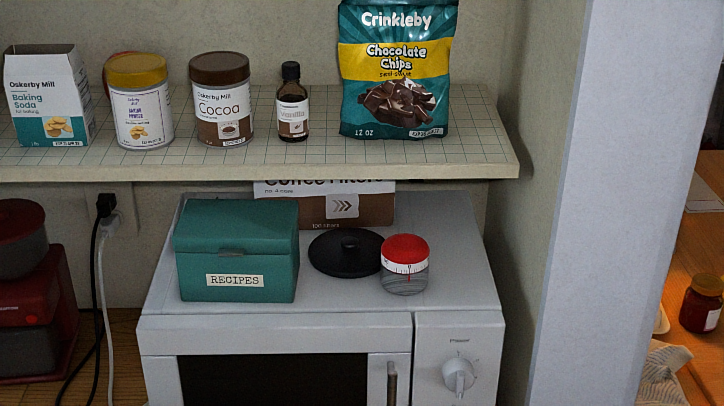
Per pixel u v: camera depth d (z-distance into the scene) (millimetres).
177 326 951
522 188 1045
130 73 938
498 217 1206
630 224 877
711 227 1904
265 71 1174
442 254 1082
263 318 965
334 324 956
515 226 1089
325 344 966
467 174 974
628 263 905
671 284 1707
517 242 1077
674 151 831
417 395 1014
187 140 1019
